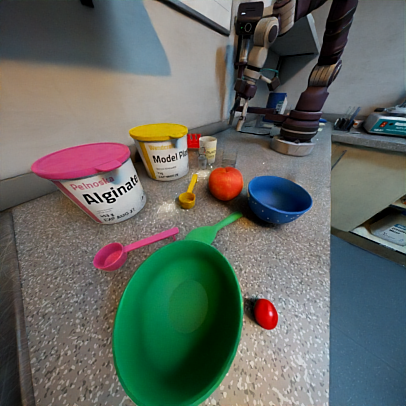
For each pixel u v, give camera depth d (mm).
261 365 122
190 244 153
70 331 138
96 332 137
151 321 128
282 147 518
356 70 916
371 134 793
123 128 390
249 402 107
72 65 269
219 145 605
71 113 296
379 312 804
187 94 516
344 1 270
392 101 895
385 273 977
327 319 147
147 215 265
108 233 231
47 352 127
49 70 251
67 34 250
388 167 753
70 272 182
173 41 398
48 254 201
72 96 287
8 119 239
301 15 266
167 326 134
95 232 233
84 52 275
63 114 287
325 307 155
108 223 244
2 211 269
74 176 165
